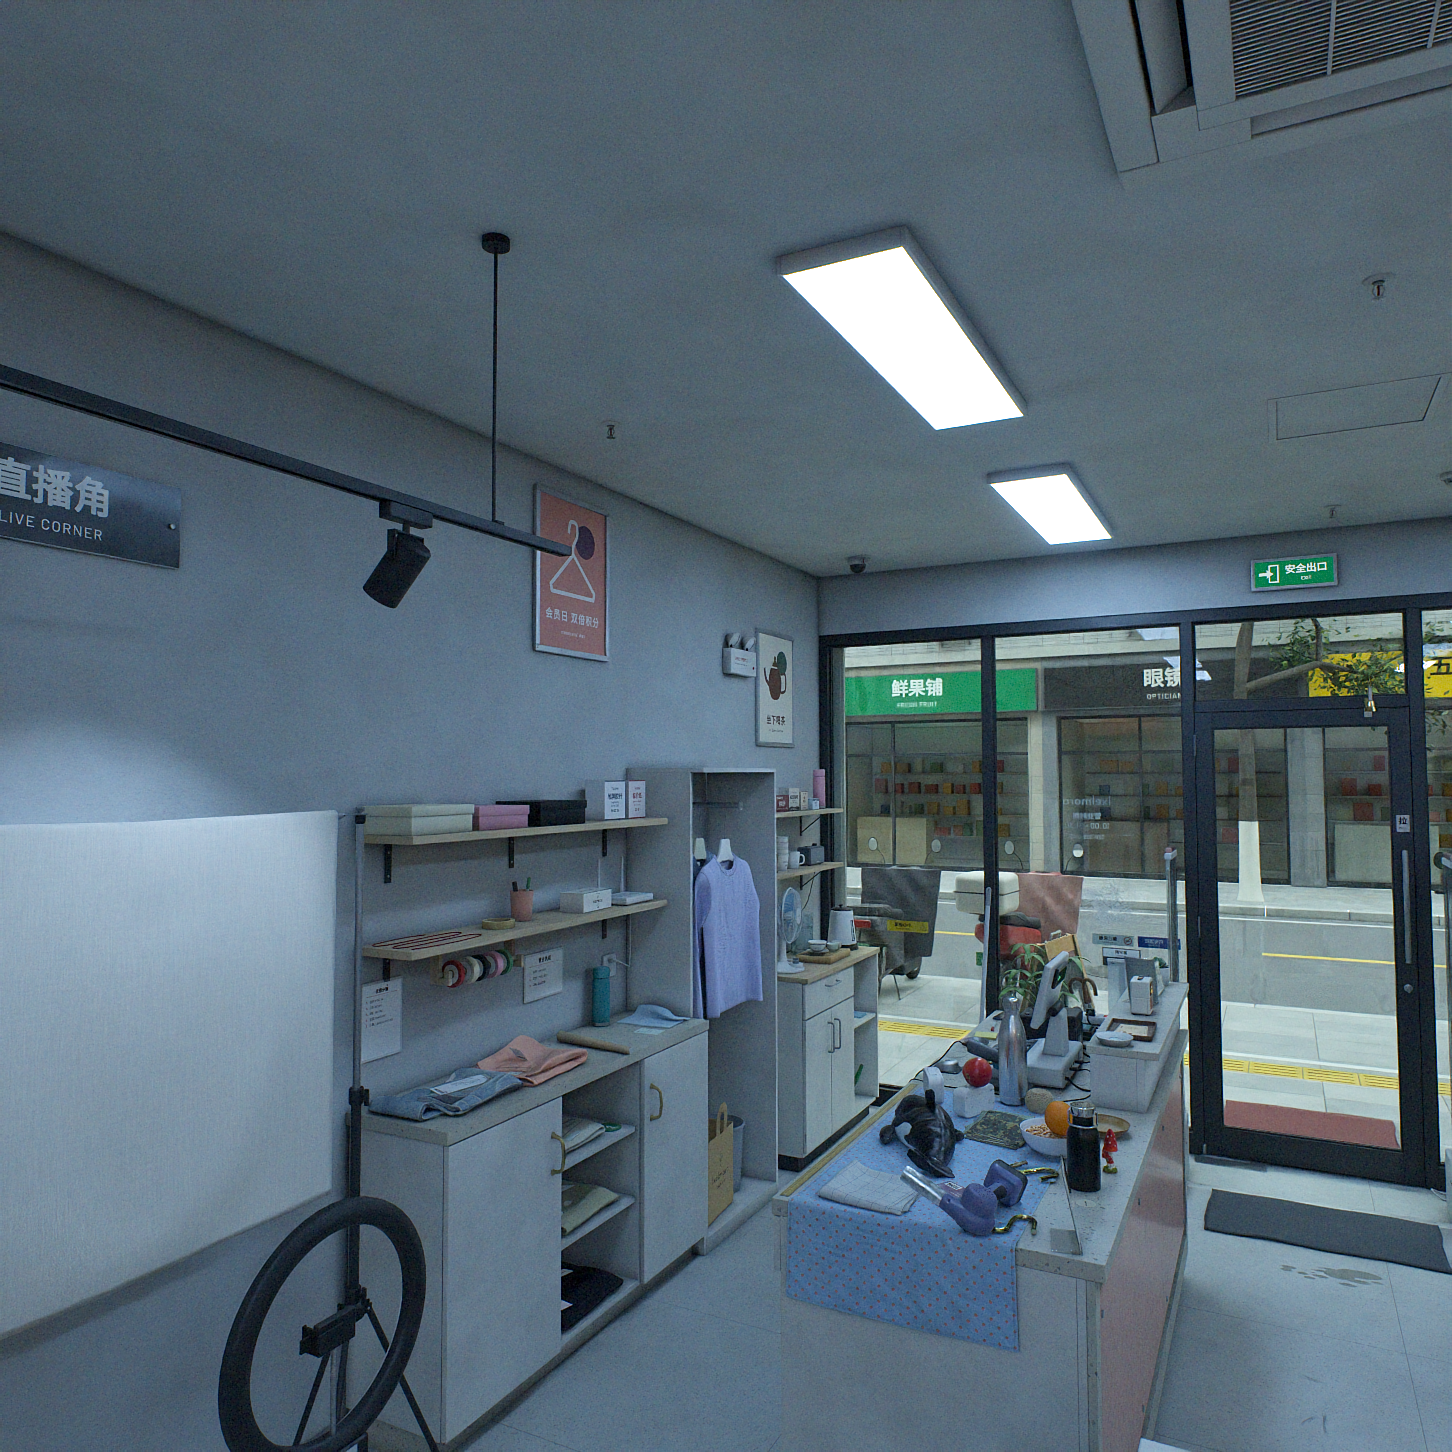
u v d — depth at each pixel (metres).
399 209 2.131
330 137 1.890
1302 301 2.559
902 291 2.415
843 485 4.175
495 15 1.588
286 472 1.765
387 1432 2.858
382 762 3.114
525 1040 3.513
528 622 3.740
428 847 3.274
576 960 3.944
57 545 2.285
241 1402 1.393
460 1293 2.814
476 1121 2.885
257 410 2.760
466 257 2.329
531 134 1.883
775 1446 2.885
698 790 4.803
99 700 2.370
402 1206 2.853
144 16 1.588
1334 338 2.777
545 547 2.352
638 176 2.016
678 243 2.271
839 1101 5.208
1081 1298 2.041
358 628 3.045
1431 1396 3.107
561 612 3.902
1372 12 1.549
